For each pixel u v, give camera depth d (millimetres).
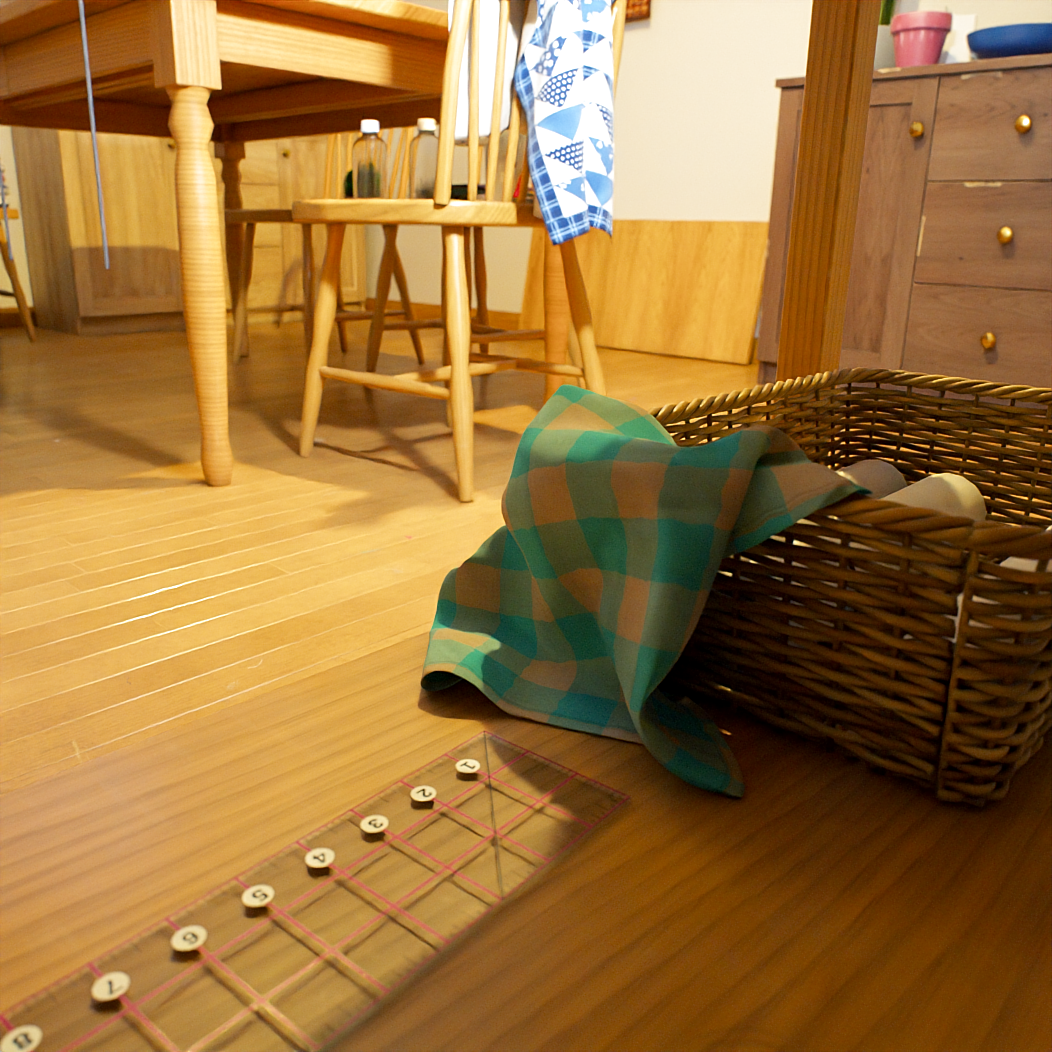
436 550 1227
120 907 296
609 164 1391
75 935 283
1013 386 612
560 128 1320
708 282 3060
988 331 2157
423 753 387
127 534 1263
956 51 2310
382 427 1965
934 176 2168
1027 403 2161
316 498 1447
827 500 343
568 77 1309
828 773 379
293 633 969
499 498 1469
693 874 317
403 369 2763
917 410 659
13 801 348
